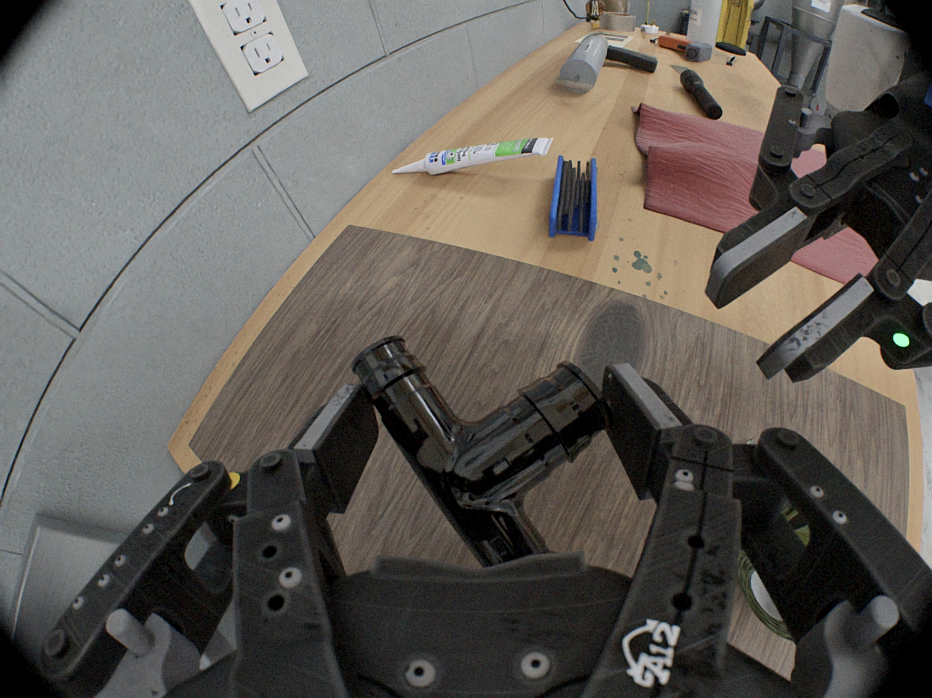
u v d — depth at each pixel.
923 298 0.237
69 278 0.127
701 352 0.186
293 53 0.204
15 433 0.099
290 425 0.212
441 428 0.089
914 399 0.120
